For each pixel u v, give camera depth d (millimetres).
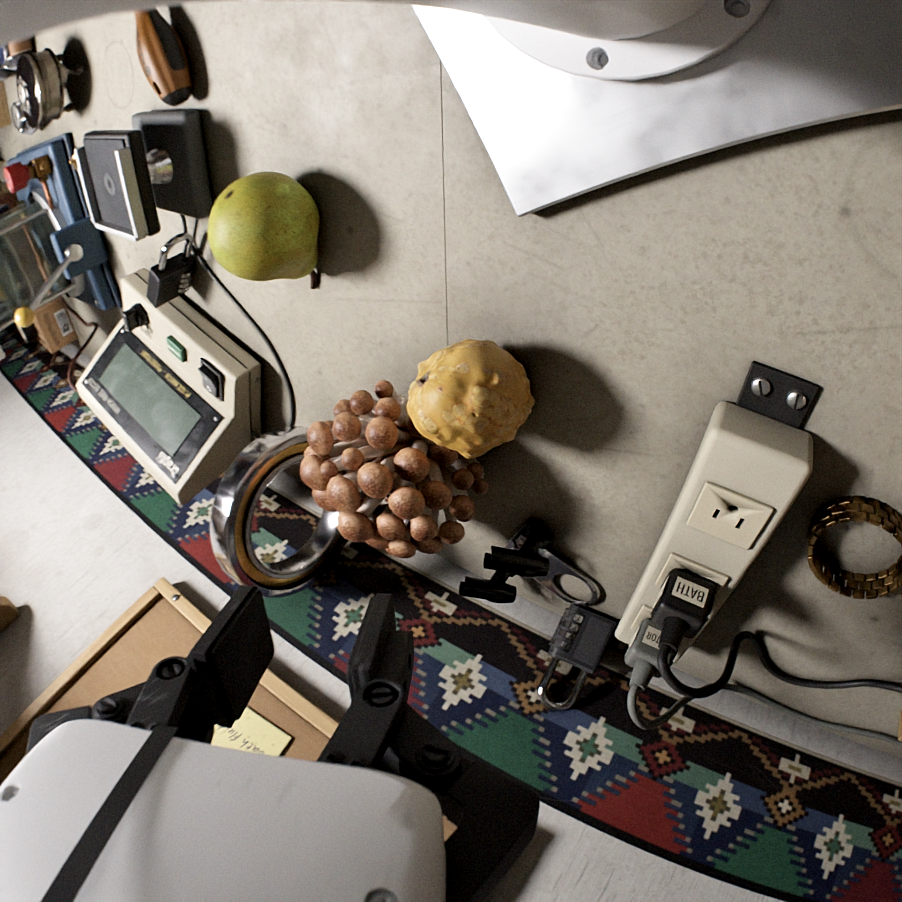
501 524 387
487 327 279
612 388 258
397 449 326
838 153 133
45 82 287
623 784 316
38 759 75
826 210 149
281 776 84
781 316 185
